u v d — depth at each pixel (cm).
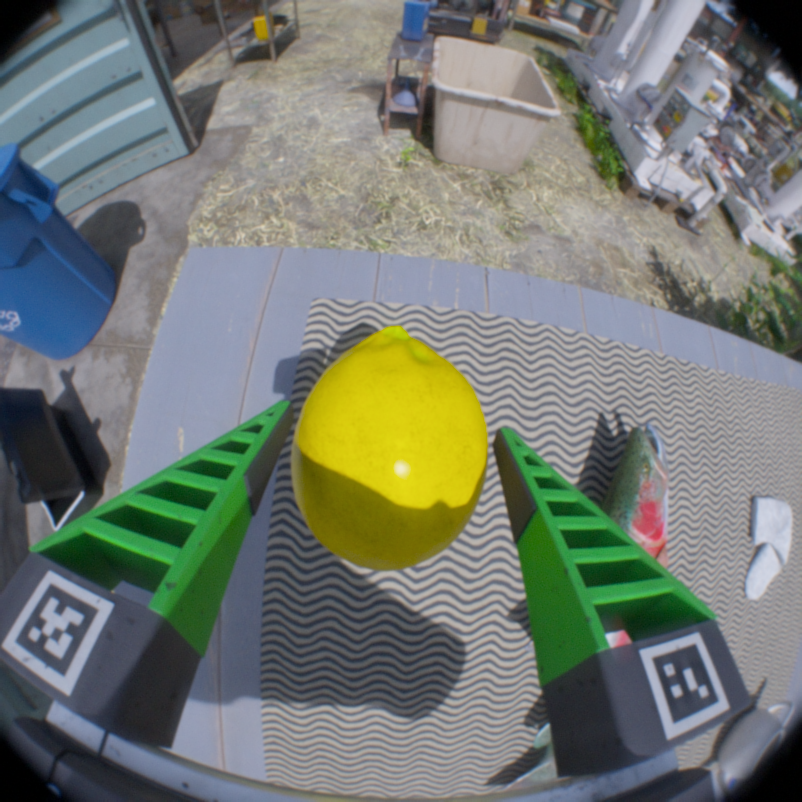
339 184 153.1
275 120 170.6
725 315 152.2
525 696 25.0
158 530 6.5
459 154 154.6
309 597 27.2
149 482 6.7
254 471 8.3
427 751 22.9
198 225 142.0
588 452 32.4
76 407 113.7
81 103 90.2
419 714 24.3
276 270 36.1
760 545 29.8
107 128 112.2
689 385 35.6
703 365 36.9
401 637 26.6
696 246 167.0
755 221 161.9
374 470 9.5
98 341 122.7
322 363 33.2
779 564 26.8
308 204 148.2
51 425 91.6
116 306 128.0
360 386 10.2
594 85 182.2
